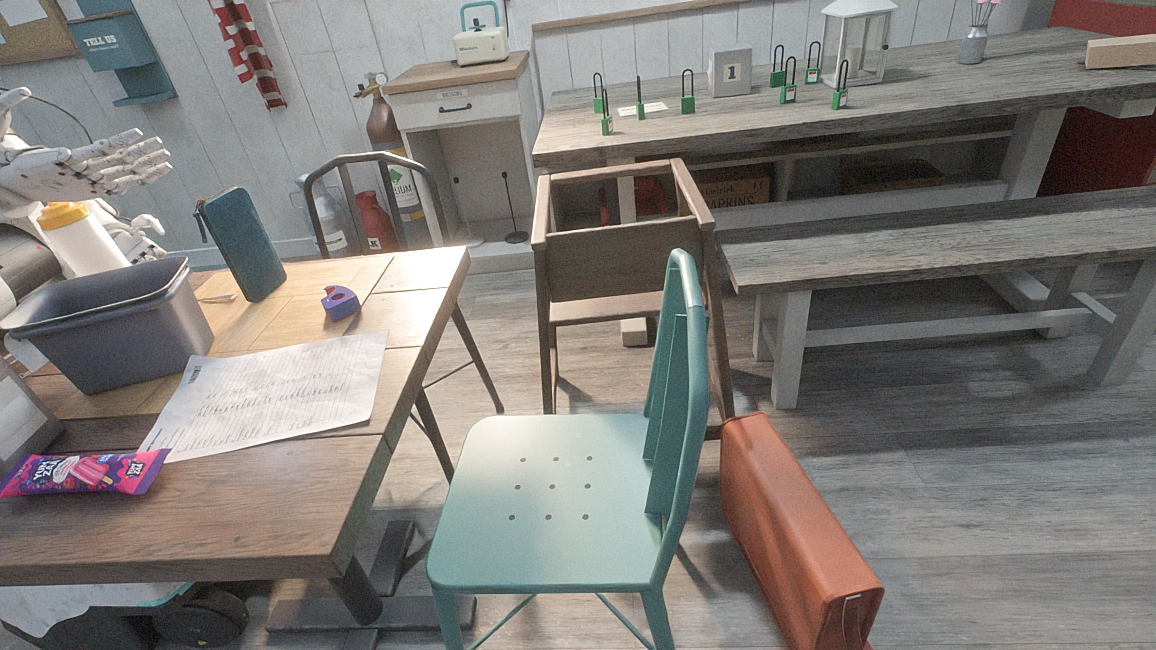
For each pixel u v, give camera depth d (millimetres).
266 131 2656
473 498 933
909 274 1336
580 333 2074
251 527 571
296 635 1249
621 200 1916
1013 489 1314
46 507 634
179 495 622
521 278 2486
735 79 1692
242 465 649
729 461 1195
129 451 697
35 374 883
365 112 2582
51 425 730
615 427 1026
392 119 2397
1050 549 1187
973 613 1103
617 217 1475
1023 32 1914
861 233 1503
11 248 963
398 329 852
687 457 603
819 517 980
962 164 2578
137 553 563
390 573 1307
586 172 1412
